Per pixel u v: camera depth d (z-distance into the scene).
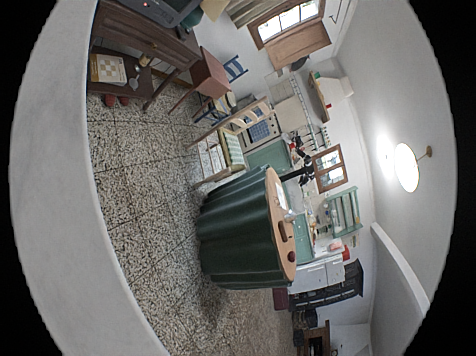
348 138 2.519
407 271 0.973
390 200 1.656
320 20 1.267
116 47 0.803
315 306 2.806
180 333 0.841
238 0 0.828
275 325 2.258
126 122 0.972
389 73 0.969
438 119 0.370
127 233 0.795
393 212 1.576
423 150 0.702
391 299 1.417
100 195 0.693
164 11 0.488
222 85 1.376
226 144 1.386
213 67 1.270
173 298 0.923
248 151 3.023
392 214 1.615
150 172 1.090
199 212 1.481
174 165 1.348
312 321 2.939
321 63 2.505
